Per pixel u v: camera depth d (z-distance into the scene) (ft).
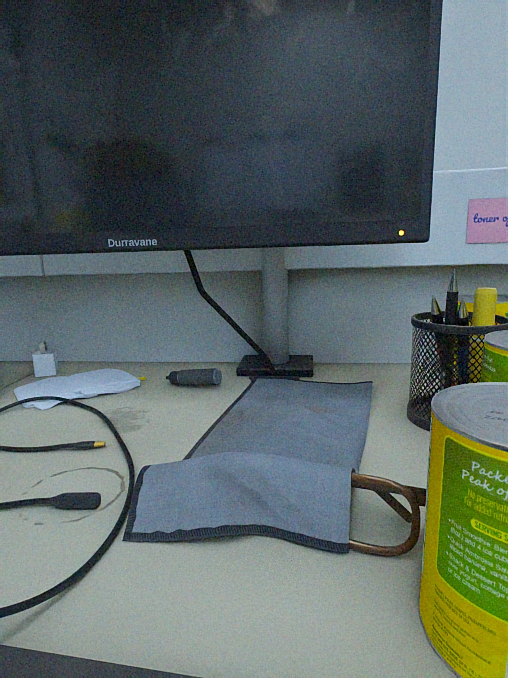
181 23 1.173
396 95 1.142
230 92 1.195
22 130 1.295
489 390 0.633
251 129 1.208
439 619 0.571
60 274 1.926
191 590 0.704
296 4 1.127
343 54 1.138
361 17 1.114
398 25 1.107
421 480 1.002
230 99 1.199
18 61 1.253
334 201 1.220
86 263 1.896
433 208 1.659
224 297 2.014
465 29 1.657
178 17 1.171
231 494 0.835
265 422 1.337
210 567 0.753
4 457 1.181
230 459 0.867
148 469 0.923
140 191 1.287
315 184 1.217
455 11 1.649
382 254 1.721
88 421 1.408
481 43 1.660
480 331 1.134
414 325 1.263
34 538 0.844
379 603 0.667
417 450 1.144
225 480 0.847
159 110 1.230
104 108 1.249
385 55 1.125
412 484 0.987
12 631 0.639
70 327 2.152
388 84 1.139
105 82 1.233
